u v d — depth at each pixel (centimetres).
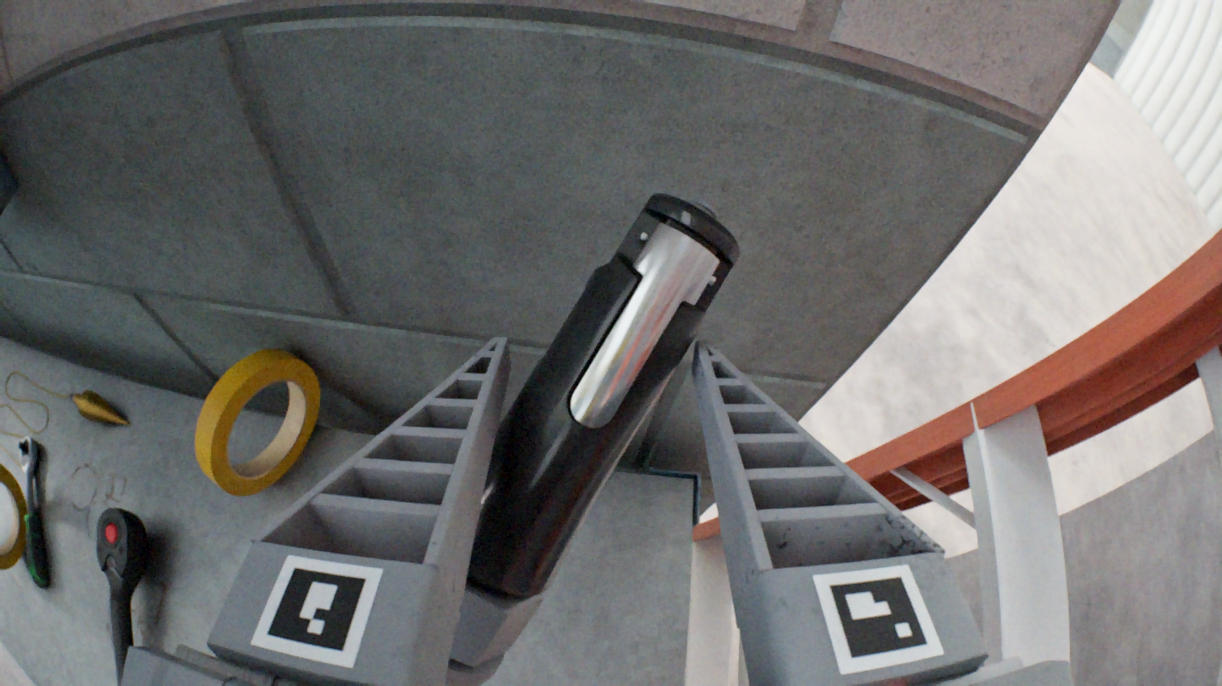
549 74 16.3
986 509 36.1
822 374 31.2
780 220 21.0
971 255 187.2
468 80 16.6
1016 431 38.7
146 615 28.4
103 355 41.7
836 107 16.2
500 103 17.4
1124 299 192.5
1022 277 185.8
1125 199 246.3
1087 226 217.0
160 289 29.3
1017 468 37.0
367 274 26.5
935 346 161.2
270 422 38.7
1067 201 224.9
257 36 14.6
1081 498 136.4
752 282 24.6
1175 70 291.0
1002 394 37.3
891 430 143.6
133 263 26.8
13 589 23.4
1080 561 65.5
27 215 22.1
